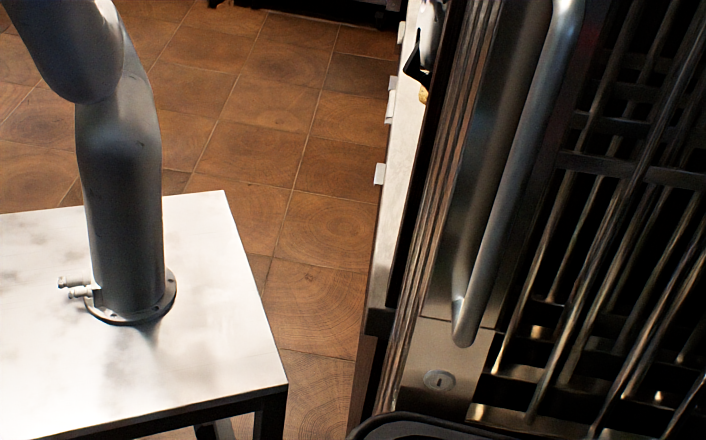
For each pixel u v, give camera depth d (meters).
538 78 0.417
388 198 1.092
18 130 2.476
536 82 0.419
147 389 0.968
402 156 1.179
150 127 0.896
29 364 0.978
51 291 1.074
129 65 0.957
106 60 0.827
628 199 0.523
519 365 0.735
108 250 0.978
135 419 0.940
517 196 0.464
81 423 0.921
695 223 0.796
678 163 0.693
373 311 0.924
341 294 2.080
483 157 0.503
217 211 1.248
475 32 0.537
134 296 1.032
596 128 0.556
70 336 1.018
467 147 0.500
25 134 2.464
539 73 0.416
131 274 1.005
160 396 0.962
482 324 0.598
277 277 2.101
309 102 2.828
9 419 0.916
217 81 2.862
